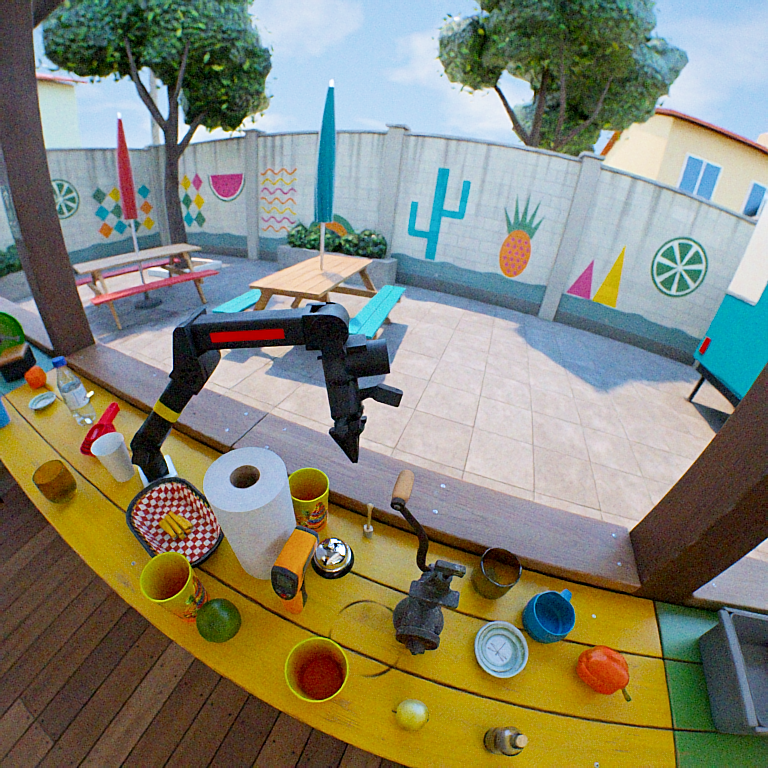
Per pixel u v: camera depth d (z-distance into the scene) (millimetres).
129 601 406
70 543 451
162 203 6544
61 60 2195
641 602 503
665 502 517
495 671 399
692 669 376
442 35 4298
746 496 332
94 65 2529
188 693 836
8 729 481
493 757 301
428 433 2348
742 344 2452
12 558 994
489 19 3452
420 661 419
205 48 3059
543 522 617
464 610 497
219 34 2957
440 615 434
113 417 712
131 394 790
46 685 663
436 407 2640
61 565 1070
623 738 303
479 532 588
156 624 390
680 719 309
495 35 3660
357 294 3863
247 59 3777
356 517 643
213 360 500
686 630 442
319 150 2470
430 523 596
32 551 1064
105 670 799
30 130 528
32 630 796
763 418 332
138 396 787
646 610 487
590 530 604
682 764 251
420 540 450
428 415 2533
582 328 5144
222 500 381
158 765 605
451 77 5172
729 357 2627
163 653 929
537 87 5624
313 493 620
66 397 649
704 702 323
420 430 2366
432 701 368
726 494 369
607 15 2649
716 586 473
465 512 626
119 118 2466
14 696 576
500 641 445
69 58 2233
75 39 2064
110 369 876
